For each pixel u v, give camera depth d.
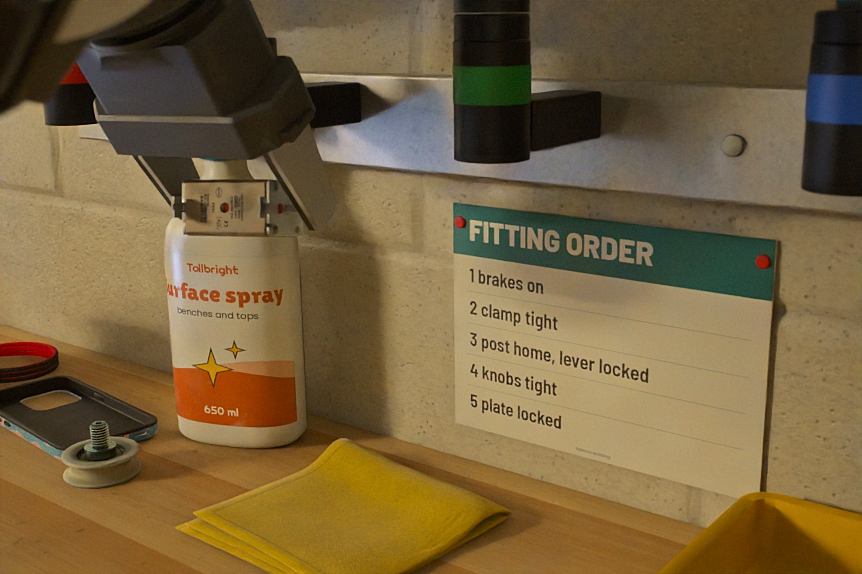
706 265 0.589
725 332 0.591
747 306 0.580
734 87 0.544
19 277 1.026
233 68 0.501
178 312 0.738
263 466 0.720
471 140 0.519
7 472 0.717
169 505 0.665
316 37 0.732
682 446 0.622
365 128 0.698
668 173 0.575
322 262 0.774
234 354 0.729
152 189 0.875
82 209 0.941
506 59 0.507
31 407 0.835
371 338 0.760
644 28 0.586
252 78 0.513
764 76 0.551
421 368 0.737
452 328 0.713
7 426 0.786
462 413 0.719
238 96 0.506
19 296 1.033
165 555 0.604
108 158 0.903
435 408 0.737
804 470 0.583
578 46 0.612
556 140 0.557
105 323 0.955
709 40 0.565
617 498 0.661
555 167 0.617
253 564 0.592
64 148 0.938
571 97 0.563
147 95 0.517
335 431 0.778
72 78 0.719
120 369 0.921
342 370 0.785
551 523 0.635
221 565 0.592
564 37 0.616
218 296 0.721
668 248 0.601
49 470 0.719
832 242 0.548
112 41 0.495
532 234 0.654
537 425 0.683
